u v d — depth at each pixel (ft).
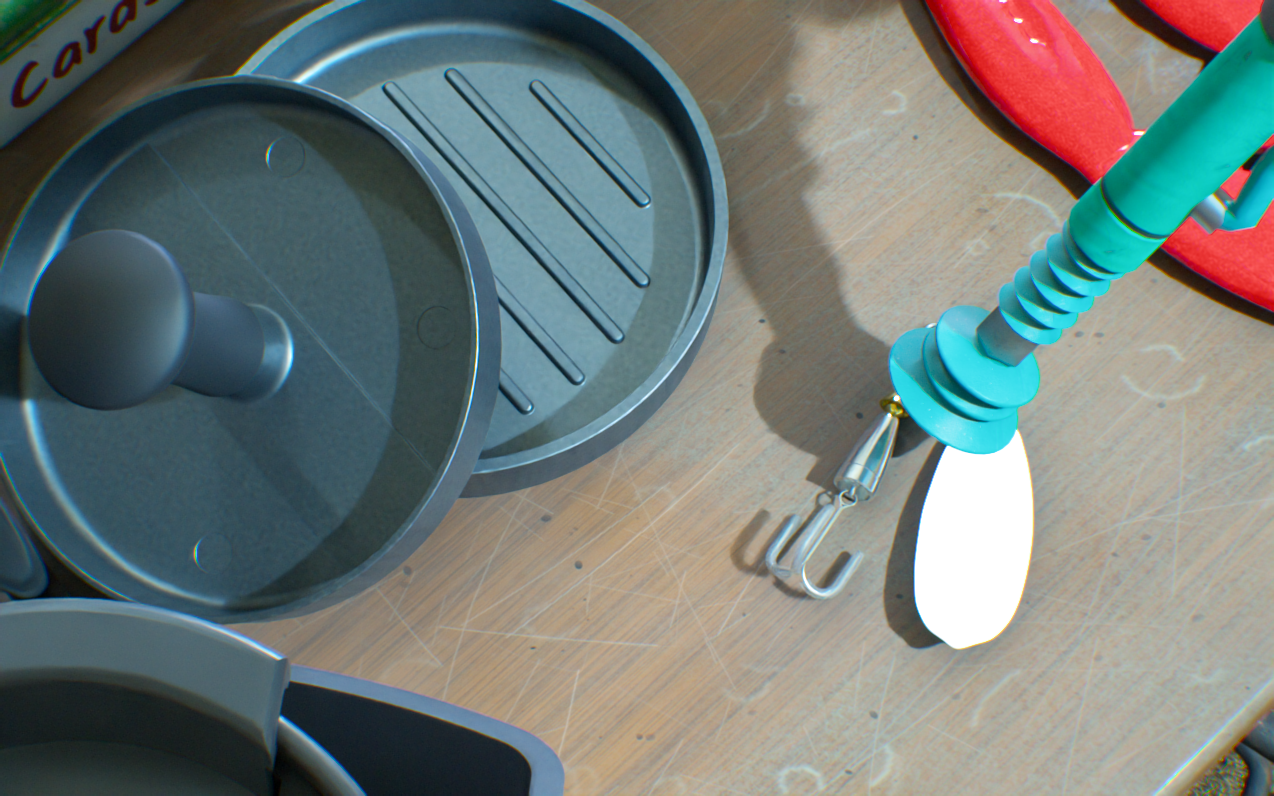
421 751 1.109
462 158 1.848
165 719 0.927
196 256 1.736
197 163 1.746
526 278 1.817
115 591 1.682
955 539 1.732
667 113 1.854
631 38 1.828
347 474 1.685
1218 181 1.503
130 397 1.512
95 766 0.948
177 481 1.727
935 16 1.884
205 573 1.714
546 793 1.050
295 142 1.724
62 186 1.744
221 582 1.710
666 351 1.795
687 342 1.739
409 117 1.862
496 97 1.871
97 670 0.913
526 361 1.793
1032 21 1.870
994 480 1.753
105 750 0.951
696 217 1.834
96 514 1.745
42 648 0.916
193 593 1.715
